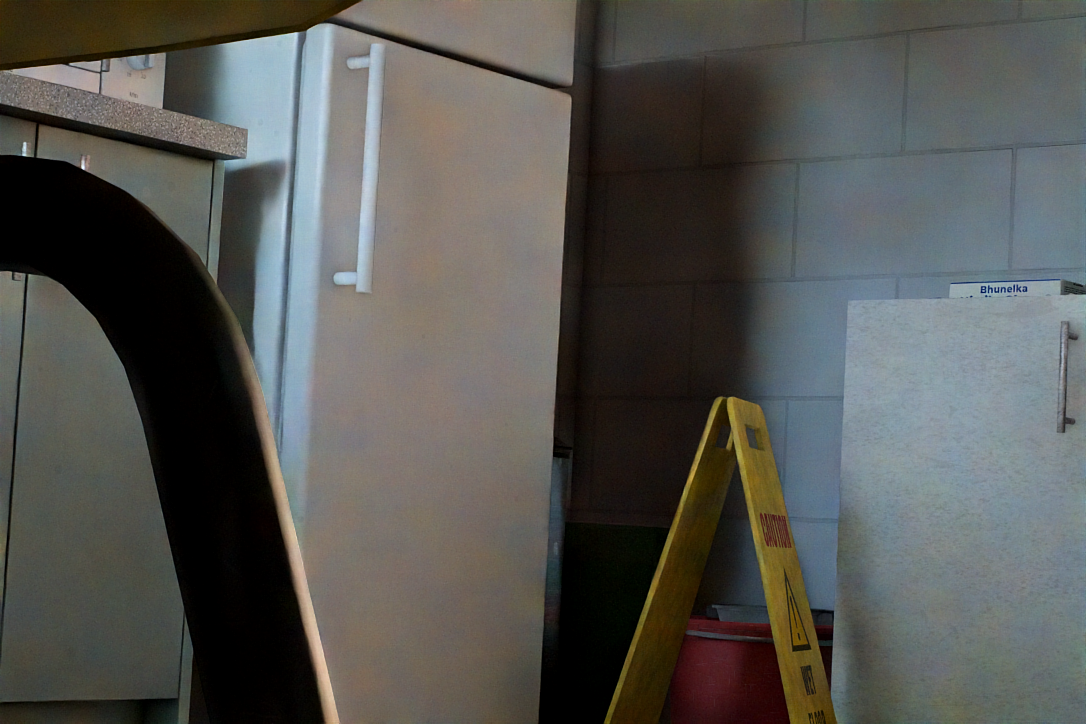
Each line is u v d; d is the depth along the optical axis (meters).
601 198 4.734
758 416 3.617
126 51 0.444
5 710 2.958
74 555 2.963
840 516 3.786
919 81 4.304
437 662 3.387
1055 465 3.561
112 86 3.156
